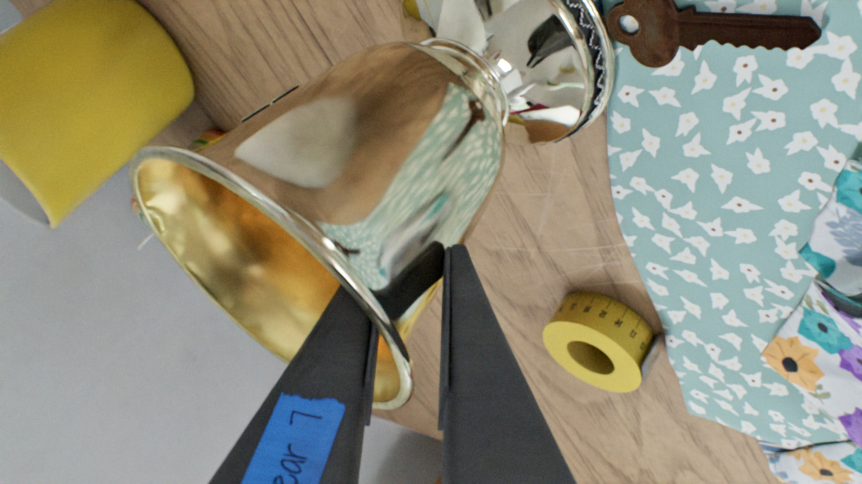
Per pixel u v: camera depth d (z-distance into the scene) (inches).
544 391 15.87
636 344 11.69
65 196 12.91
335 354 5.84
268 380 24.26
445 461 5.40
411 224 6.59
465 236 7.48
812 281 8.82
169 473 22.04
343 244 6.01
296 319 8.47
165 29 13.86
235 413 23.48
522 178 11.05
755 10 7.11
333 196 6.18
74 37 12.82
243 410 23.67
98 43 12.96
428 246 6.78
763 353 10.18
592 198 10.48
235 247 8.32
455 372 5.84
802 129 7.75
